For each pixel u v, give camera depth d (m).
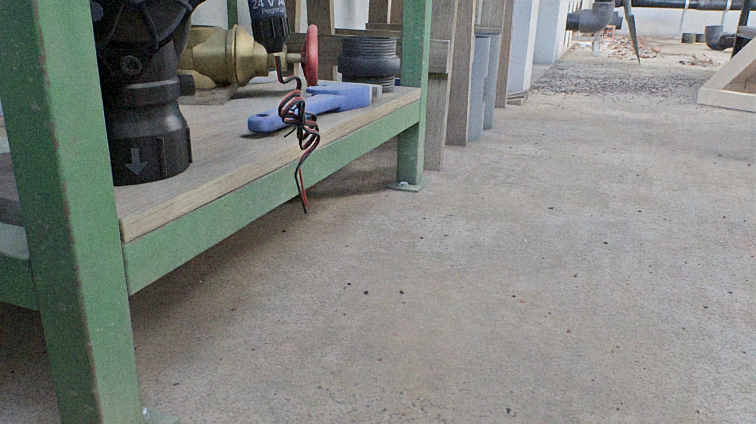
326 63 1.204
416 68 1.011
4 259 0.391
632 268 0.780
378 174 1.157
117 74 0.424
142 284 0.429
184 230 0.466
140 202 0.434
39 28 0.323
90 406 0.408
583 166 1.254
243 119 0.725
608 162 1.291
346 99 0.787
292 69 1.250
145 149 0.468
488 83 1.530
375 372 0.550
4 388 0.514
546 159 1.301
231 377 0.537
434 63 1.128
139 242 0.420
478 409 0.505
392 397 0.517
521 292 0.708
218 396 0.511
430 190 1.070
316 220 0.914
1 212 0.441
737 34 2.987
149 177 0.476
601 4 3.592
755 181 1.182
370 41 0.912
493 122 1.672
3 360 0.552
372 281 0.725
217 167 0.526
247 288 0.699
